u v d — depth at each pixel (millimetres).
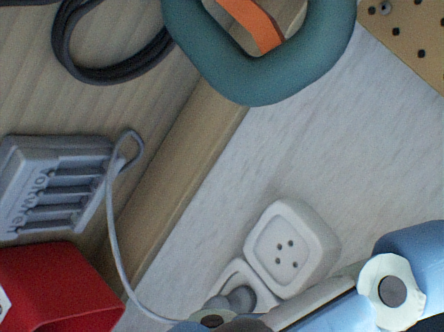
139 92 651
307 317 143
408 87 580
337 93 618
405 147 584
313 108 633
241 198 685
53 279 678
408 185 584
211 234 709
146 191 736
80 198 674
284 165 654
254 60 471
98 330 725
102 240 776
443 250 154
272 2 633
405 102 582
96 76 588
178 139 707
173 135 710
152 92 662
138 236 746
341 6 442
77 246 756
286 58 453
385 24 564
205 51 486
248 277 650
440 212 569
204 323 175
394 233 158
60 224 671
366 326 146
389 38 563
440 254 153
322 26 443
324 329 143
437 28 539
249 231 681
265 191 668
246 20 482
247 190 680
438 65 540
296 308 144
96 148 642
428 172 573
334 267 628
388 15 562
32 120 597
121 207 755
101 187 658
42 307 644
